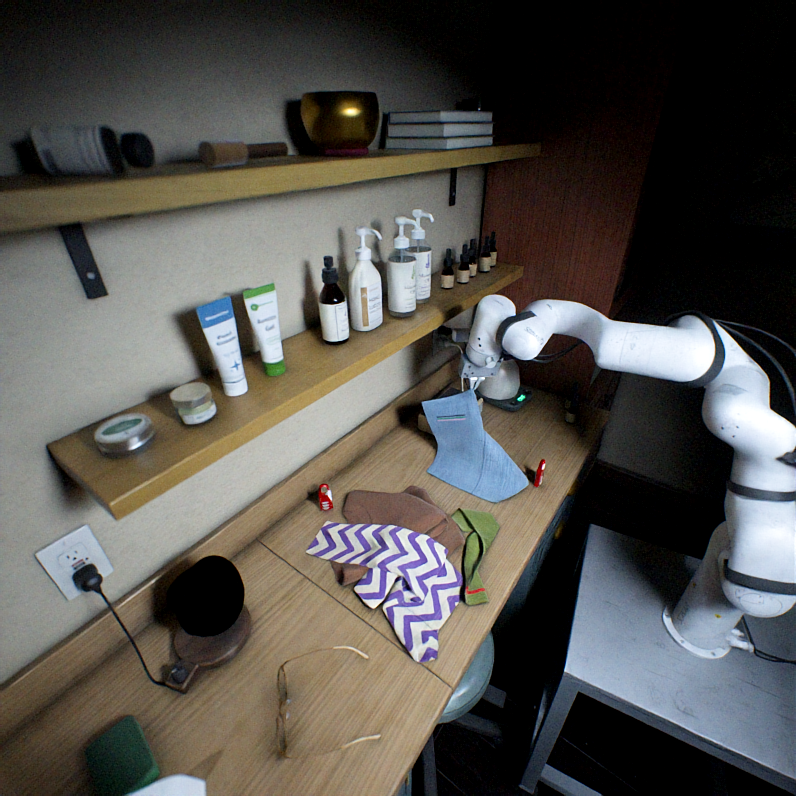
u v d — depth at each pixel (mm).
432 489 1087
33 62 462
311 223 831
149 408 654
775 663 869
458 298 1053
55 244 526
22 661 651
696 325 685
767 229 1528
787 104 1370
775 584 660
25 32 451
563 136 1121
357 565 874
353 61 792
